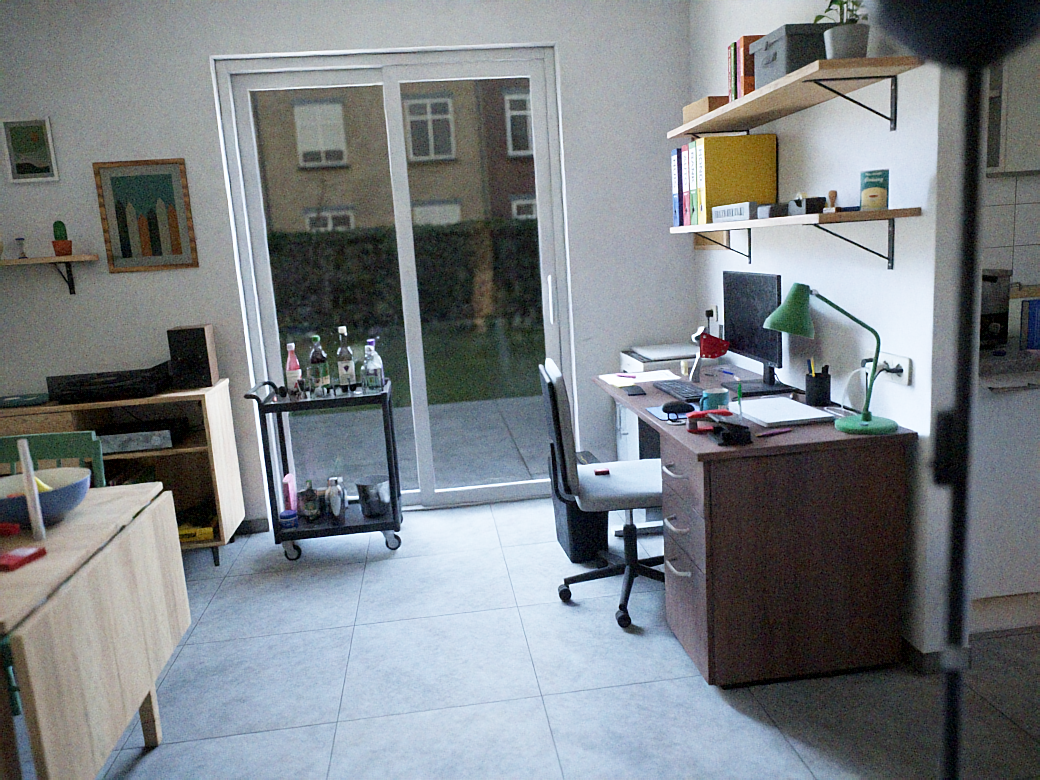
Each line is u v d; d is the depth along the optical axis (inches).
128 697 71.14
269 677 101.39
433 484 162.38
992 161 99.18
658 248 155.94
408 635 110.03
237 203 148.24
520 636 107.64
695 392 113.83
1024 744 79.03
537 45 149.02
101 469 91.92
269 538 152.23
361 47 143.23
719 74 137.15
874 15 35.72
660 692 92.24
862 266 97.71
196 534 138.74
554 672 98.06
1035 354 91.52
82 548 67.46
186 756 86.21
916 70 84.13
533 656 102.19
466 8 144.26
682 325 159.17
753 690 91.38
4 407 130.63
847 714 85.76
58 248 137.99
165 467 149.16
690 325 159.37
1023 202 112.95
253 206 150.90
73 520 75.30
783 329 85.47
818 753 79.76
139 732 91.26
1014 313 105.71
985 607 100.18
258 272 153.05
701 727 85.20
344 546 145.39
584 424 160.25
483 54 148.93
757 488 87.17
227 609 122.18
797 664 91.50
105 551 69.64
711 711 87.92
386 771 81.46
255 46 141.16
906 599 94.44
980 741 79.92
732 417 100.49
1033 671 91.41
